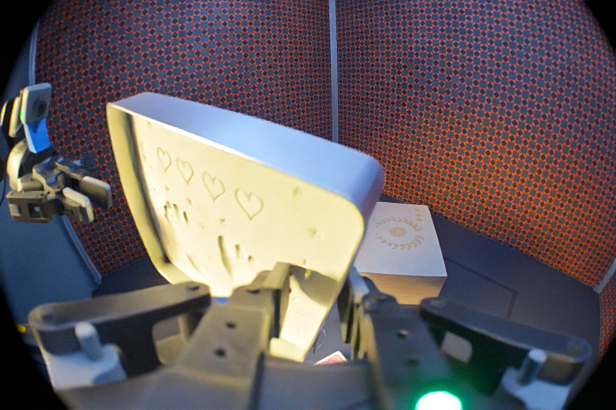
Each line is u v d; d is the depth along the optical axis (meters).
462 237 0.698
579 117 0.321
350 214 0.082
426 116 0.728
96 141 0.436
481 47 0.485
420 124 0.757
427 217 0.637
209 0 0.498
